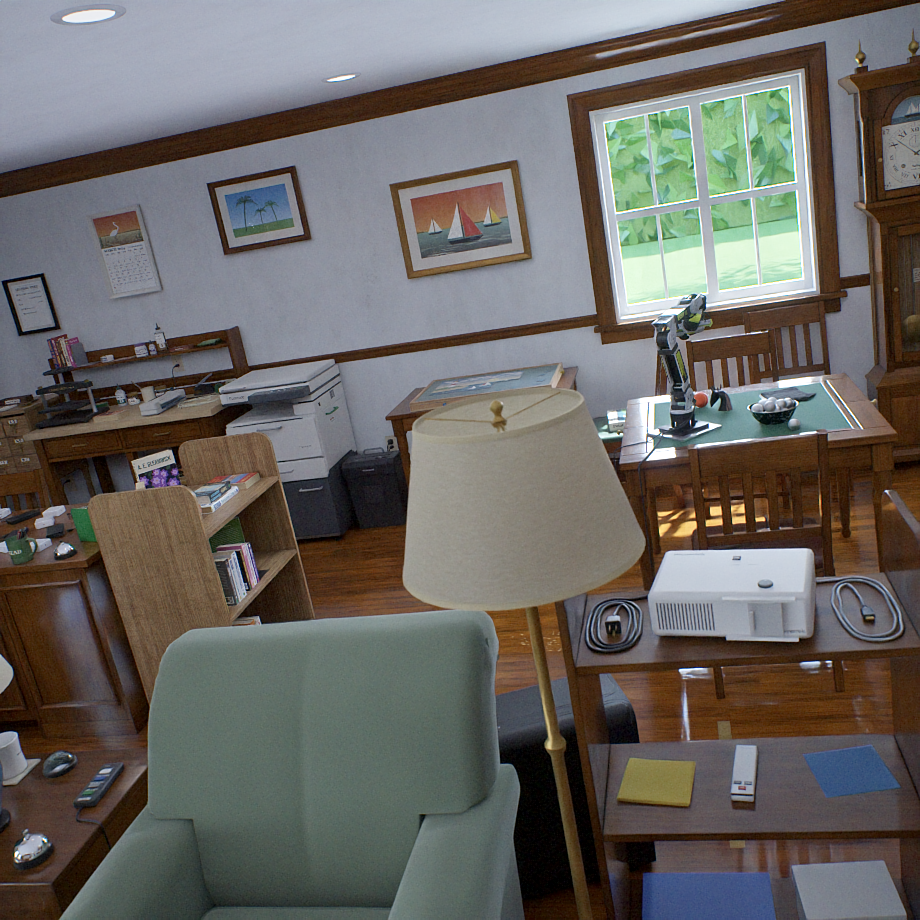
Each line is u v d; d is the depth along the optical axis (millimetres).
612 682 2459
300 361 5688
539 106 4977
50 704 3698
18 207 5756
